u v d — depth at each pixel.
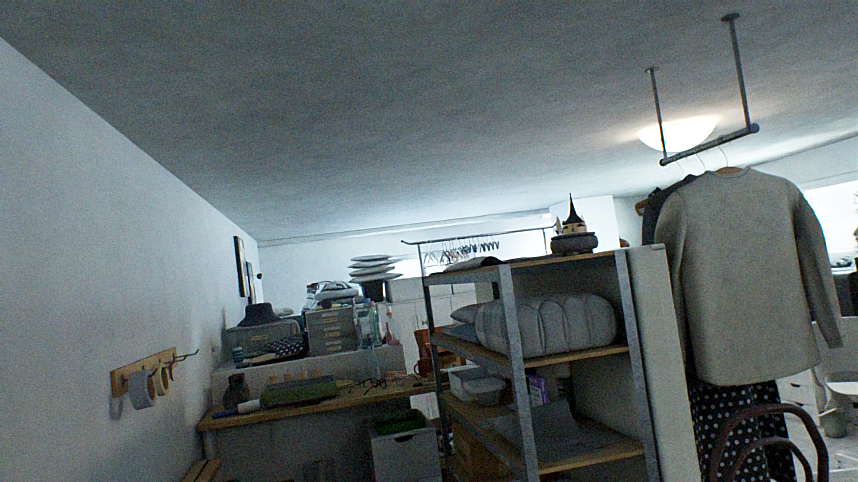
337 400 3.042
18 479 1.263
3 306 1.286
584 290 2.138
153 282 2.475
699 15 1.856
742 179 1.980
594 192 6.650
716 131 3.887
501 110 2.668
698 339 1.885
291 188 3.919
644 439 1.777
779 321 1.950
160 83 1.830
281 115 2.314
